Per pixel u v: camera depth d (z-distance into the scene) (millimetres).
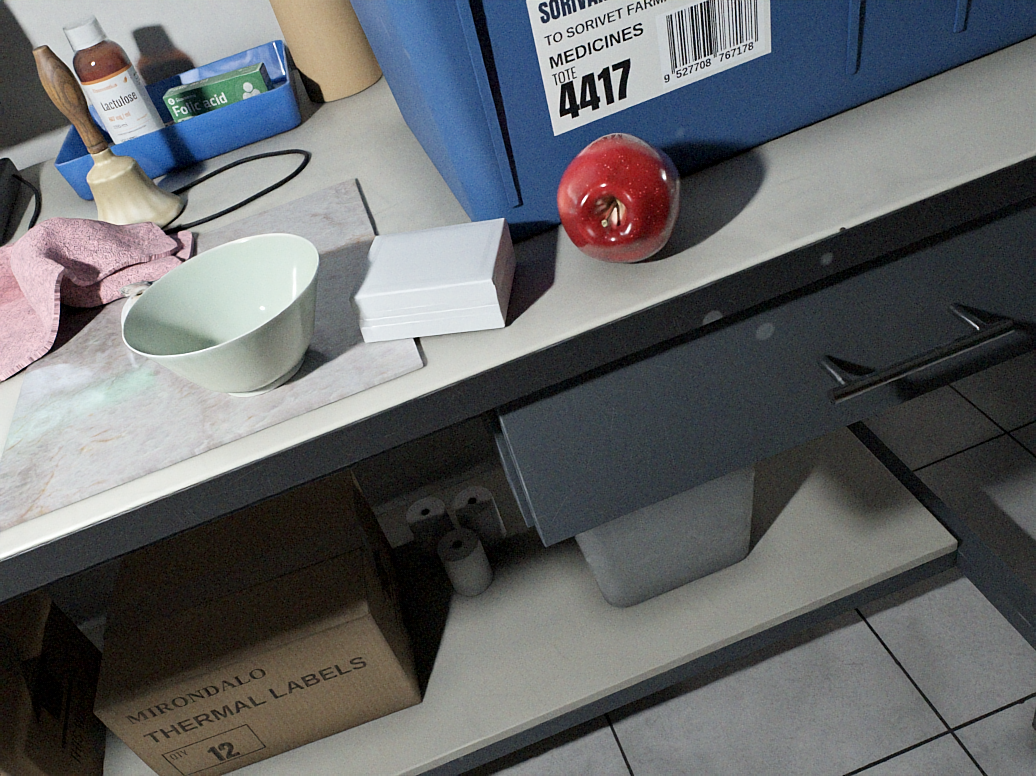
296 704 1098
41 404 594
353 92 916
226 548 1177
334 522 1160
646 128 575
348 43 891
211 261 565
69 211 874
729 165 606
